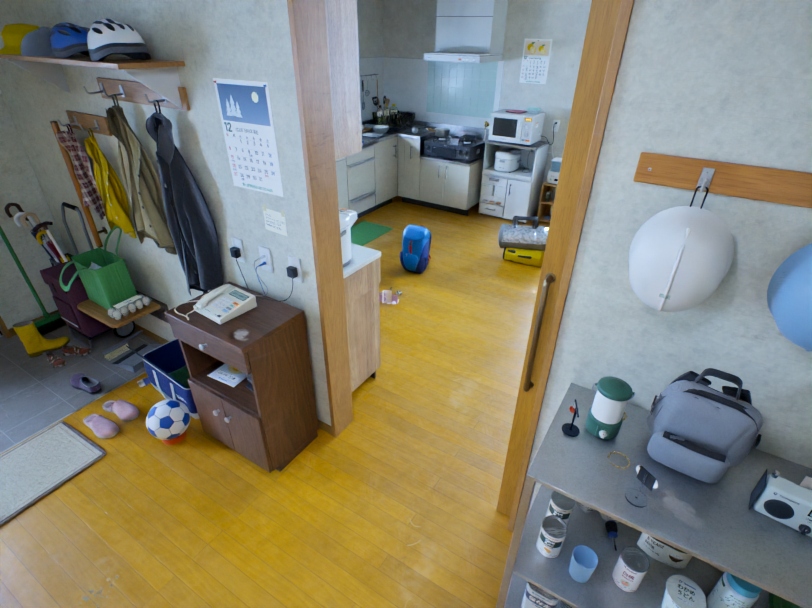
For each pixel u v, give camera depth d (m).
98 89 2.204
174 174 2.030
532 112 4.925
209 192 2.093
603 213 1.211
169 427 2.275
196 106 1.882
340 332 2.179
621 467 1.195
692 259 1.005
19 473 2.198
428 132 5.408
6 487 2.130
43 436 2.398
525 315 3.529
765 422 1.225
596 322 1.358
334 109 1.849
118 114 2.068
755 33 0.906
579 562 1.399
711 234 1.008
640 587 1.348
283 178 1.796
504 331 3.335
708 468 1.104
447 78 5.386
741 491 1.138
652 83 1.030
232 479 2.200
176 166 2.020
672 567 1.401
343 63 1.817
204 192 2.114
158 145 1.957
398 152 5.482
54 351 3.040
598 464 1.202
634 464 1.204
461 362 3.012
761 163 0.990
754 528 1.052
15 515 2.014
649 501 1.109
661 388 1.341
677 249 1.015
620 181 1.154
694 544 1.017
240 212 2.036
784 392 1.167
